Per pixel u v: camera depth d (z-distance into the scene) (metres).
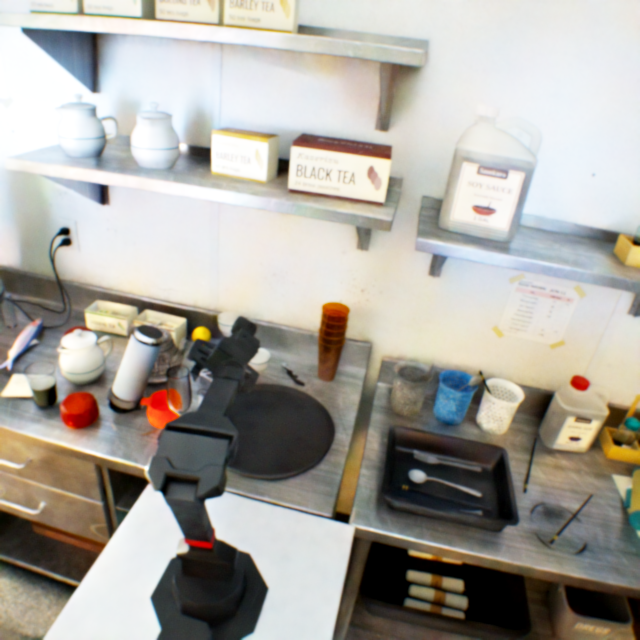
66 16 0.986
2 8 1.290
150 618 0.833
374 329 1.543
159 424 1.247
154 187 1.137
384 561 1.682
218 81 1.276
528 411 1.531
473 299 1.427
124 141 1.400
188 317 1.629
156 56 1.278
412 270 1.423
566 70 1.102
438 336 1.508
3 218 1.636
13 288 1.734
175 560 0.928
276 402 1.392
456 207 1.120
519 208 1.091
